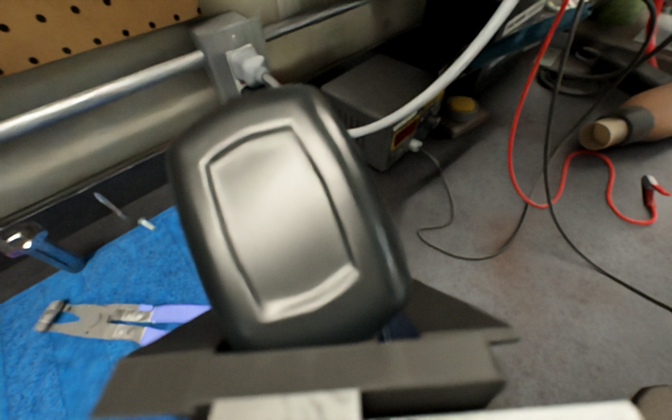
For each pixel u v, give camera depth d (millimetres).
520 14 409
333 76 479
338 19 438
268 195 55
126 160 356
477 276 292
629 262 295
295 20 356
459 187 366
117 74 294
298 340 51
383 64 390
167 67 292
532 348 250
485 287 285
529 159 392
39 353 259
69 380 245
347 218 53
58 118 257
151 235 334
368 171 58
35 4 215
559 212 337
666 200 342
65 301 289
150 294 290
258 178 56
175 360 52
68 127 293
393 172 387
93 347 261
